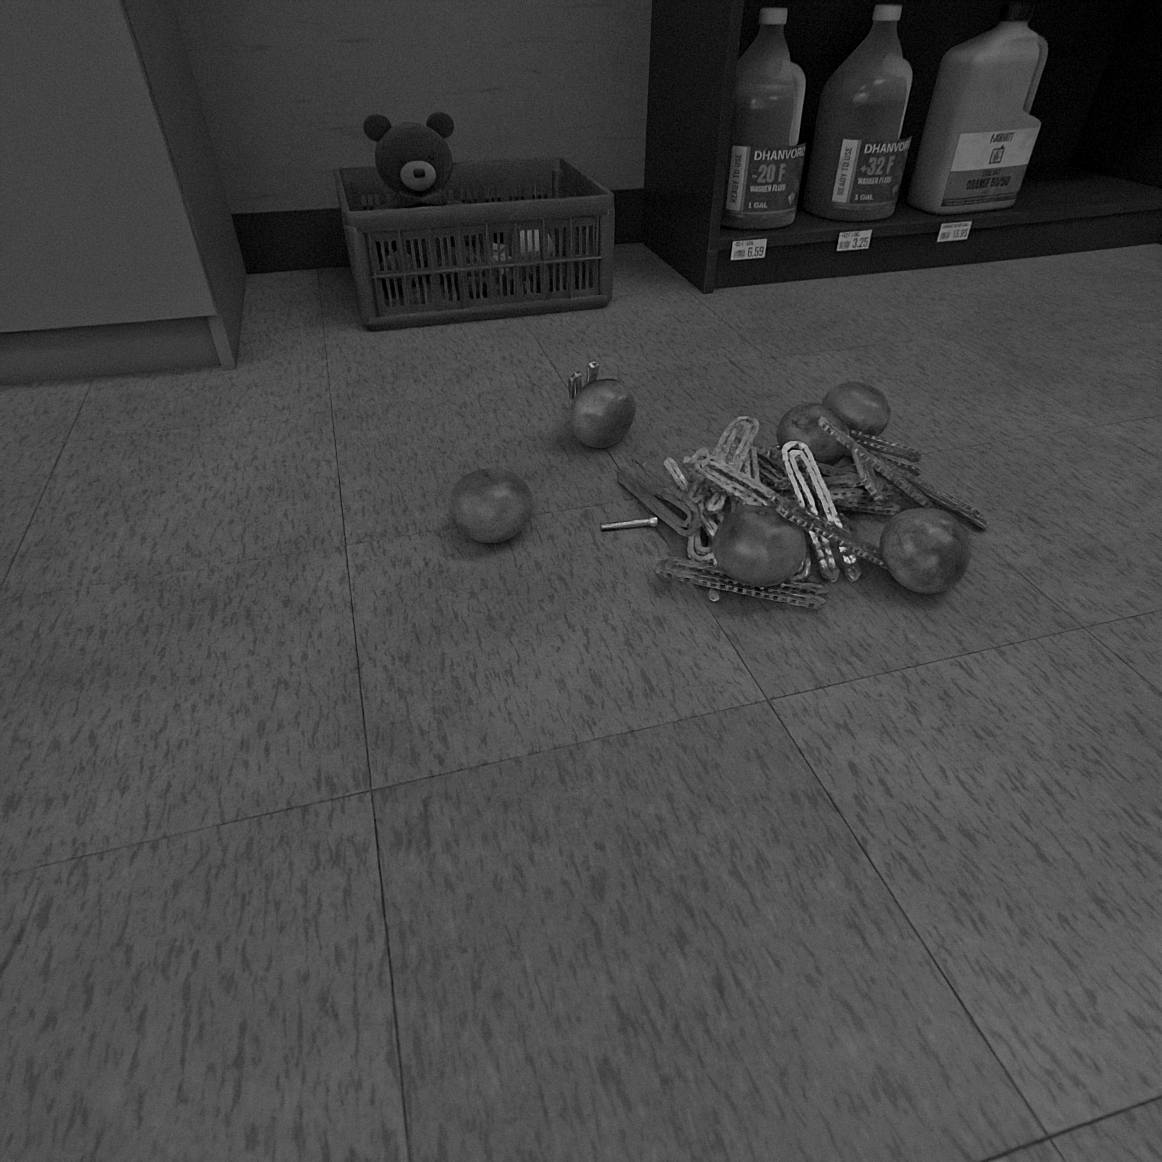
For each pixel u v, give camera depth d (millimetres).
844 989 447
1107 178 1636
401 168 1217
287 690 625
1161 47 1524
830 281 1406
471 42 1305
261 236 1386
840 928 475
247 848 515
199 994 444
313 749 579
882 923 478
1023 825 532
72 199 915
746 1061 418
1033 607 709
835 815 537
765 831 528
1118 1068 419
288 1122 396
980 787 556
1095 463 910
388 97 1318
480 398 1031
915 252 1438
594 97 1405
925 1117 399
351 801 544
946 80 1327
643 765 570
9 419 978
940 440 951
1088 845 521
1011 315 1279
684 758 575
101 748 579
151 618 691
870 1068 416
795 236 1331
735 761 573
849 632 682
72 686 627
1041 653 663
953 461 912
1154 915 484
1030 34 1287
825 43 1443
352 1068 415
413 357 1134
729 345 1175
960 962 460
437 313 1212
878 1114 400
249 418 985
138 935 470
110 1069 415
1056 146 1700
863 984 450
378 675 639
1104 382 1081
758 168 1273
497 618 694
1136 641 675
